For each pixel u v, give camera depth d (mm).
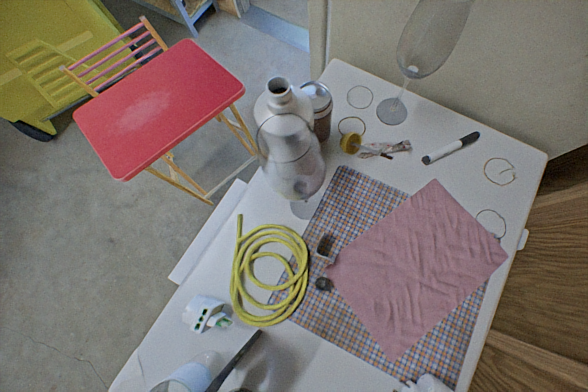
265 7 1665
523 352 454
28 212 1291
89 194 1318
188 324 382
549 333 508
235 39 1594
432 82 510
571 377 366
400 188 442
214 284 397
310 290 394
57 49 1093
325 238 415
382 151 457
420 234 417
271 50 1573
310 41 578
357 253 408
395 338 376
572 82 385
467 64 442
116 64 917
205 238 435
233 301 376
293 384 362
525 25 352
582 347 442
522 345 462
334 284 395
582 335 451
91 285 1200
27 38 1012
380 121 477
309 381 363
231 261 407
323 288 368
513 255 414
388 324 381
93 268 1220
